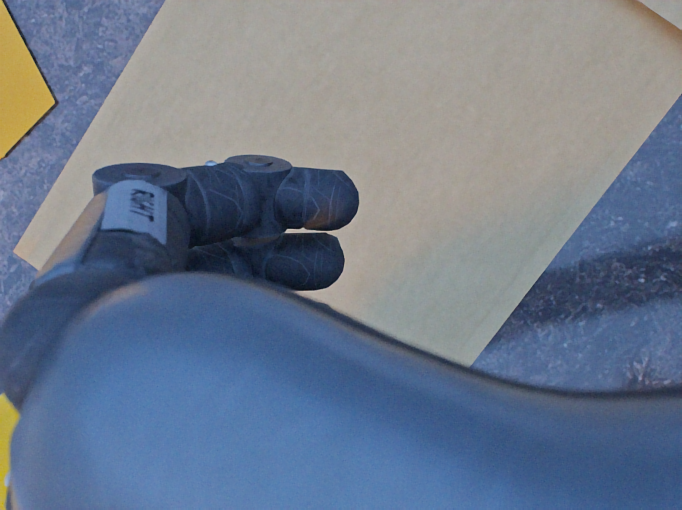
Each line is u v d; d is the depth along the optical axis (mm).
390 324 299
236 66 293
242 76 293
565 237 292
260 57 290
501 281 296
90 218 77
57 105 314
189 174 103
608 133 283
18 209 323
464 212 289
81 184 313
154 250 71
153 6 304
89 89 312
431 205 289
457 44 278
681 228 289
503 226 291
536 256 294
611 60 277
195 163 299
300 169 117
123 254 65
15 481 52
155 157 303
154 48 303
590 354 300
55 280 58
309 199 115
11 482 54
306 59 287
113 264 63
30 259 321
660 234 290
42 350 52
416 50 280
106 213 76
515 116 281
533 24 275
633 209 291
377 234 292
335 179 117
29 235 320
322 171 118
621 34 276
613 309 296
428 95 282
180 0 299
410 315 298
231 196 106
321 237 131
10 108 315
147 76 303
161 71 302
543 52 277
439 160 286
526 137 283
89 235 70
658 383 298
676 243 290
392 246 293
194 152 299
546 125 282
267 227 116
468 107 281
